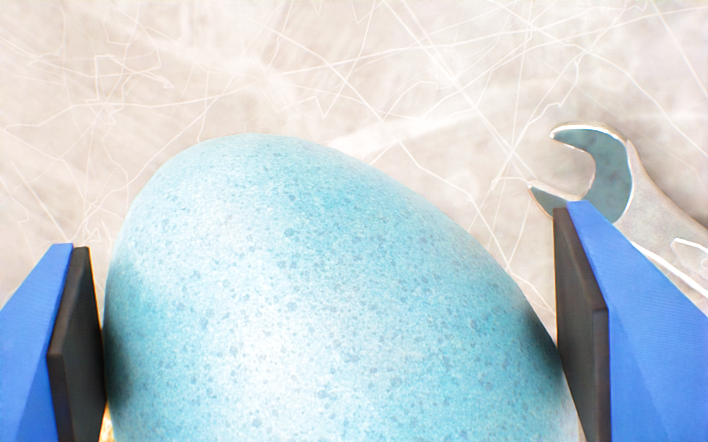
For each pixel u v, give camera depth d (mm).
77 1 332
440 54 317
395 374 213
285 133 329
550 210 315
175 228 219
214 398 214
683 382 184
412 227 224
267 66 326
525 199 321
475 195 323
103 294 346
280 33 324
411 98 321
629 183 310
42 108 339
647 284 208
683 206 314
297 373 212
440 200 325
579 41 311
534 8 311
